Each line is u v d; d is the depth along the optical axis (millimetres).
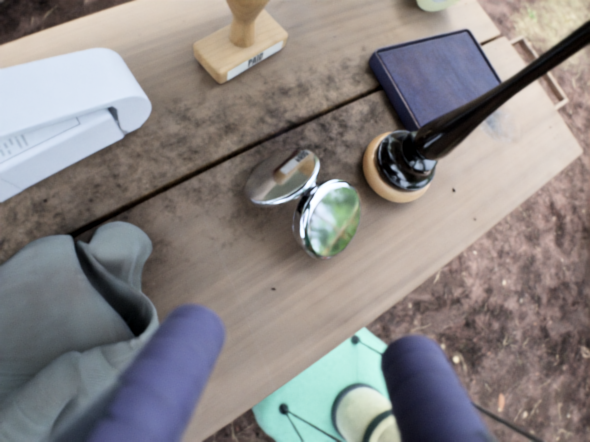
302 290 195
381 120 231
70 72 149
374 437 658
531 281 1350
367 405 770
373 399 791
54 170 173
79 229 176
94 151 182
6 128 130
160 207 187
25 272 147
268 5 232
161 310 176
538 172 258
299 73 225
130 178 186
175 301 179
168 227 186
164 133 196
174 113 200
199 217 191
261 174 191
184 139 197
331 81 230
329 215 178
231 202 197
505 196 245
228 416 172
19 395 106
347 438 784
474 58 251
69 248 151
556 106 1135
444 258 221
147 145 192
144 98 167
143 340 136
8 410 102
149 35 207
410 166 186
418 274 214
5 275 148
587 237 1479
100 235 160
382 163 197
